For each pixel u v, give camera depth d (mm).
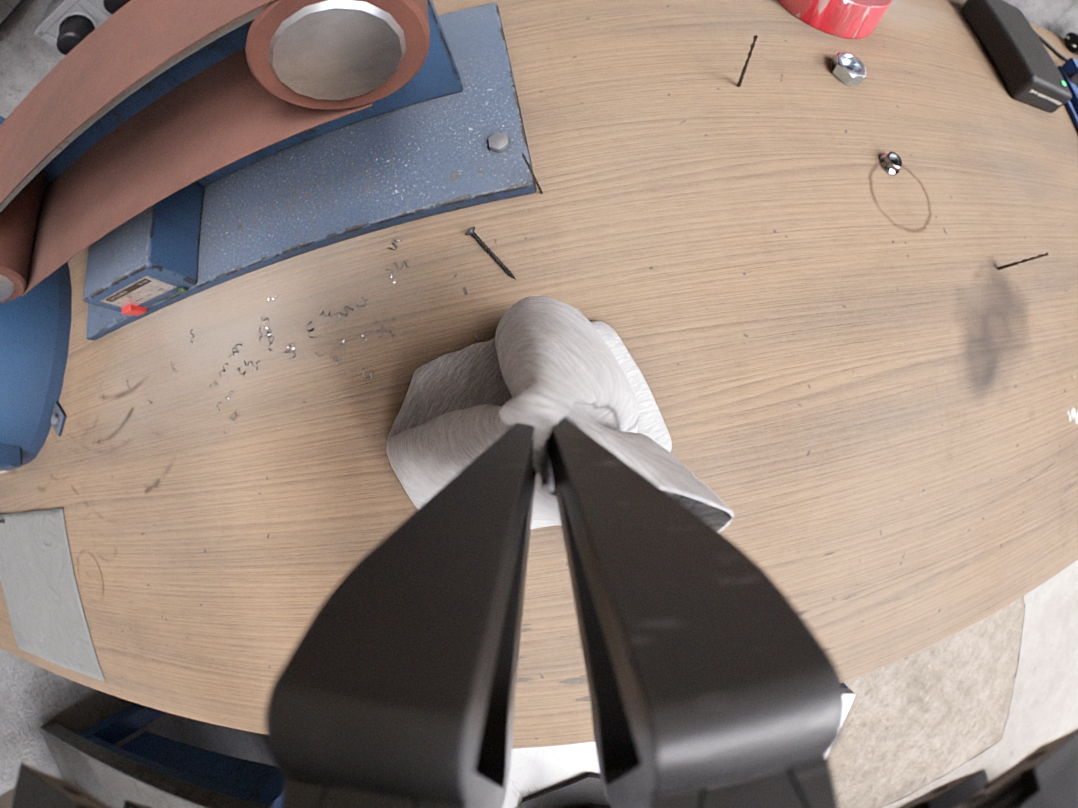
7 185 129
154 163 206
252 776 509
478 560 55
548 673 293
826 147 296
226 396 329
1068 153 264
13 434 309
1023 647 967
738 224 300
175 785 372
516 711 293
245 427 325
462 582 52
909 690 1023
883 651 269
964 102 283
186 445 331
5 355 277
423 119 312
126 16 127
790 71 302
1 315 267
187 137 204
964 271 279
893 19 295
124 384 344
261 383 326
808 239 294
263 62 142
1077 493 251
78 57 130
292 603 314
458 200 306
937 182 284
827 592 278
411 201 308
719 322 297
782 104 301
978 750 949
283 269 330
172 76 200
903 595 270
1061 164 265
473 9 317
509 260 313
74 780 372
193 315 338
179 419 333
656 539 57
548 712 291
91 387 350
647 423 277
